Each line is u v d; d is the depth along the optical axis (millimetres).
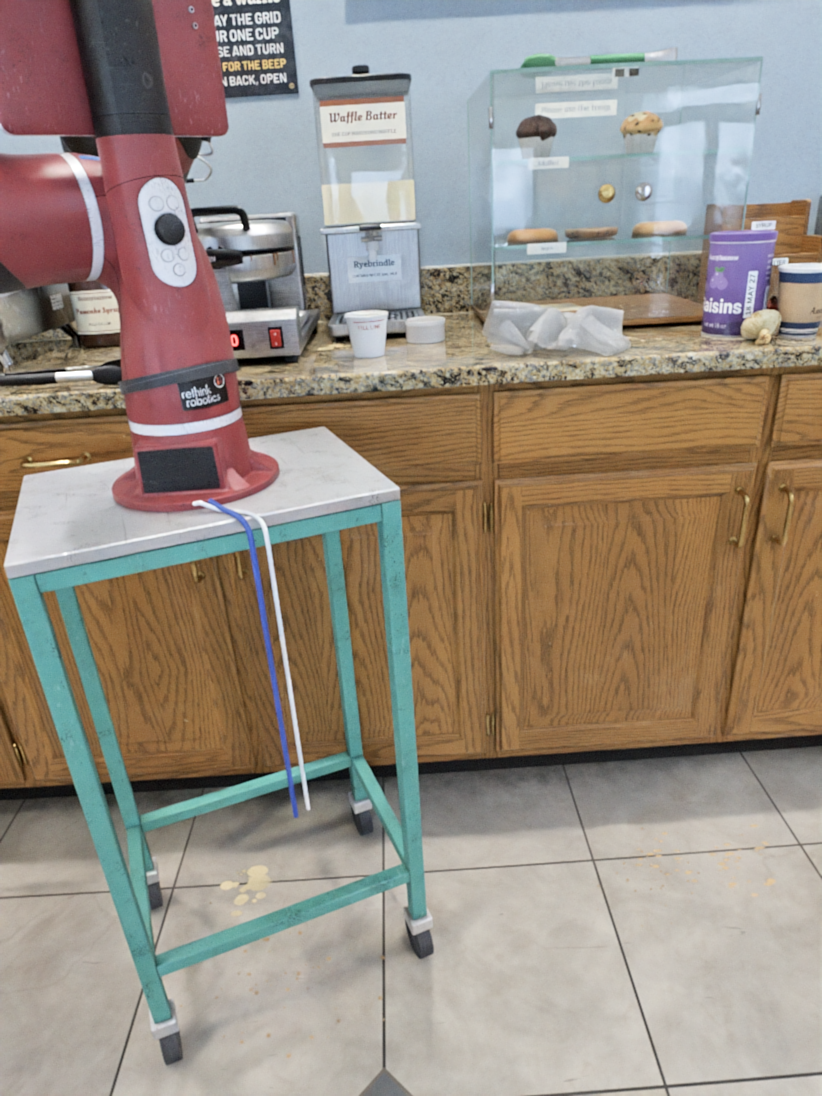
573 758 1614
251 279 1281
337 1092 1037
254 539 832
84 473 997
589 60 1233
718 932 1230
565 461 1245
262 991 1182
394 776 1618
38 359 1440
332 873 1389
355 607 1329
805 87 1549
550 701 1431
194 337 824
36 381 1163
